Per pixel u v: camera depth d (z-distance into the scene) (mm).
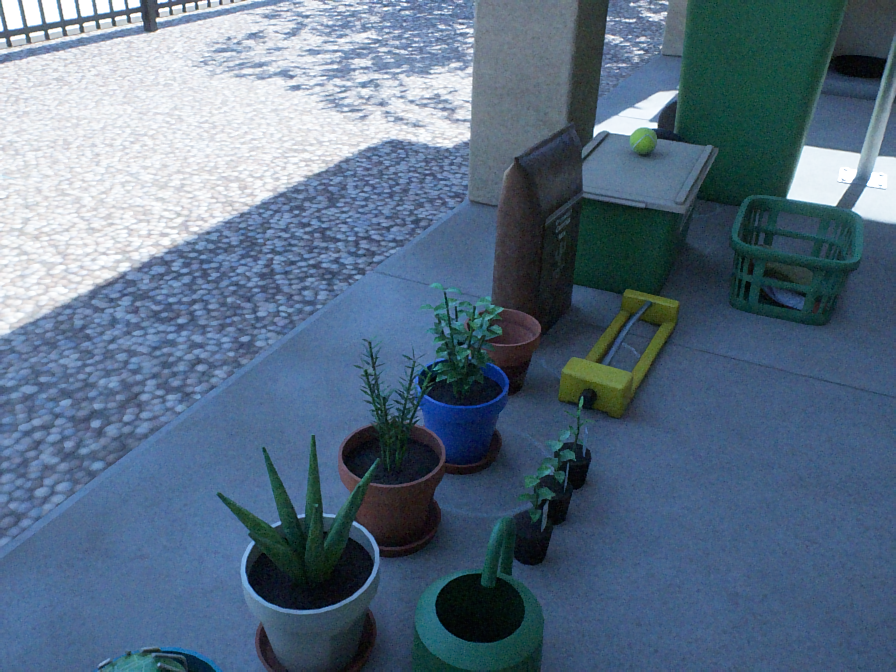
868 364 1665
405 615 1086
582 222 1849
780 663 1036
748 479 1344
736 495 1309
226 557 1166
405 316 1787
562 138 1630
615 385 1450
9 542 1181
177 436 1403
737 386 1582
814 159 2818
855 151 2910
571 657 1035
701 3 2188
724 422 1479
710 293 1921
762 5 2128
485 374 1382
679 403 1527
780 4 2109
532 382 1575
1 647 1026
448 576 938
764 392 1566
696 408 1515
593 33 2169
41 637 1041
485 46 2156
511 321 1574
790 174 2318
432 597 903
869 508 1291
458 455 1329
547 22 2059
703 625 1084
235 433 1414
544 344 1700
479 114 2248
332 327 1737
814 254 2015
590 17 2112
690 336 1744
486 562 907
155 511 1243
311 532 879
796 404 1534
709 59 2247
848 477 1355
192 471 1325
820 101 3515
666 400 1535
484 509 1266
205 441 1393
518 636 861
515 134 2228
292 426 1435
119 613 1076
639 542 1213
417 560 1171
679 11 4134
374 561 996
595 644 1053
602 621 1086
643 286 1869
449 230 2203
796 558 1193
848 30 3829
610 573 1159
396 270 1983
